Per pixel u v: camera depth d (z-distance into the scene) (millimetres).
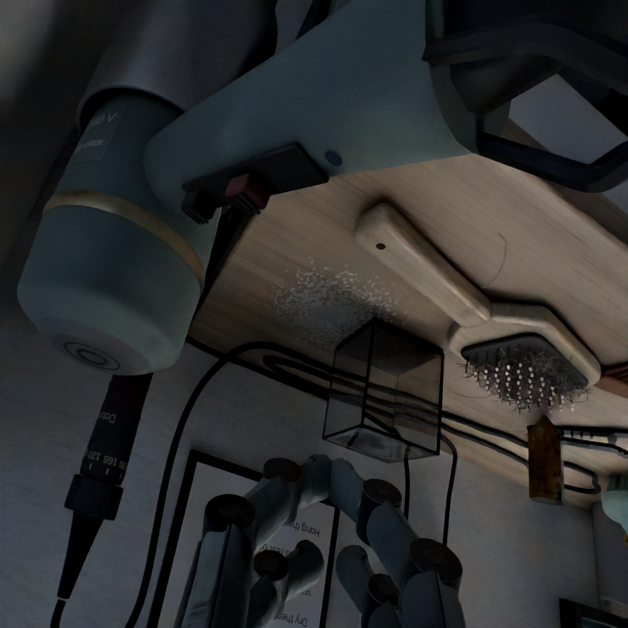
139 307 198
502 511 686
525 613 653
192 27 246
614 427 437
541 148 223
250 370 557
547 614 672
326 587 515
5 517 407
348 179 244
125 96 231
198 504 475
